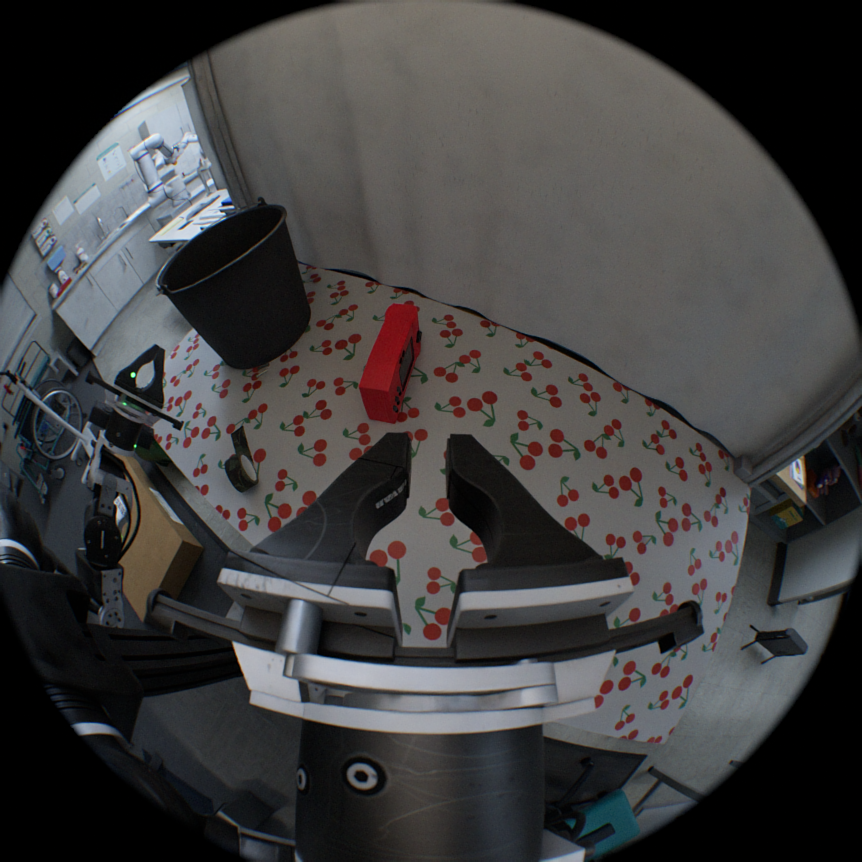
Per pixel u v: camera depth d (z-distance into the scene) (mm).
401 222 555
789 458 329
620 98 156
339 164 473
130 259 1844
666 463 506
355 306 702
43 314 1274
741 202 160
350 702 54
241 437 575
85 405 1745
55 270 1149
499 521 94
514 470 521
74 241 1227
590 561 69
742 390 385
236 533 1272
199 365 671
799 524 836
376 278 732
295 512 510
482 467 112
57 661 60
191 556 1171
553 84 184
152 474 1415
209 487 535
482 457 116
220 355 609
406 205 510
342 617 68
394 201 512
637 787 582
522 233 443
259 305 516
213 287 423
